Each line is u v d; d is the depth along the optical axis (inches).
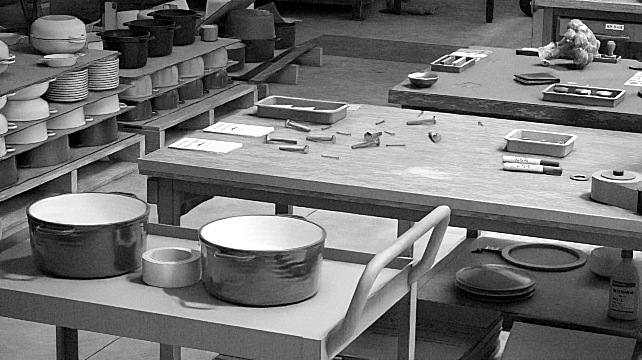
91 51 274.50
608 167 151.12
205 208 257.38
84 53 272.62
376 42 404.44
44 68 259.53
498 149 157.06
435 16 445.27
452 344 157.64
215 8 360.54
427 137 161.31
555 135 158.01
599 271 198.14
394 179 145.42
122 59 289.50
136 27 300.20
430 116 170.50
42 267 123.75
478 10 456.93
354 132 162.77
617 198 137.18
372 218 253.78
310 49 371.96
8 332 201.92
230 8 348.81
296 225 124.25
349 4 435.73
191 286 121.88
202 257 119.46
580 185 144.68
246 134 160.17
